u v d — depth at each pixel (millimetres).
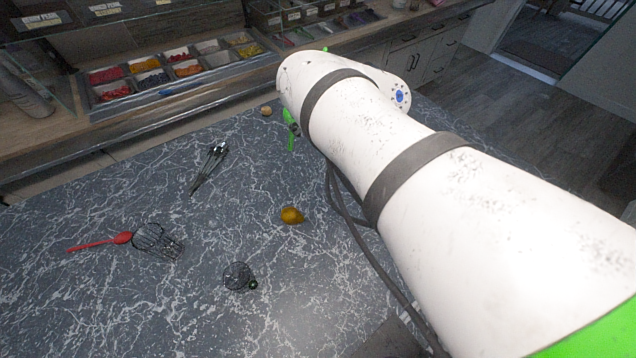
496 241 112
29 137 889
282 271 709
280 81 316
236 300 660
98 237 753
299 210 832
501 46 3392
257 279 694
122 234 754
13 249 722
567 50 3382
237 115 1120
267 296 668
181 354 586
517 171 140
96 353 582
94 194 844
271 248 749
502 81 2851
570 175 2013
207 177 903
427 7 1802
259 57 1281
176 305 648
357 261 734
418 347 588
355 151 205
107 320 622
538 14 4168
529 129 2347
